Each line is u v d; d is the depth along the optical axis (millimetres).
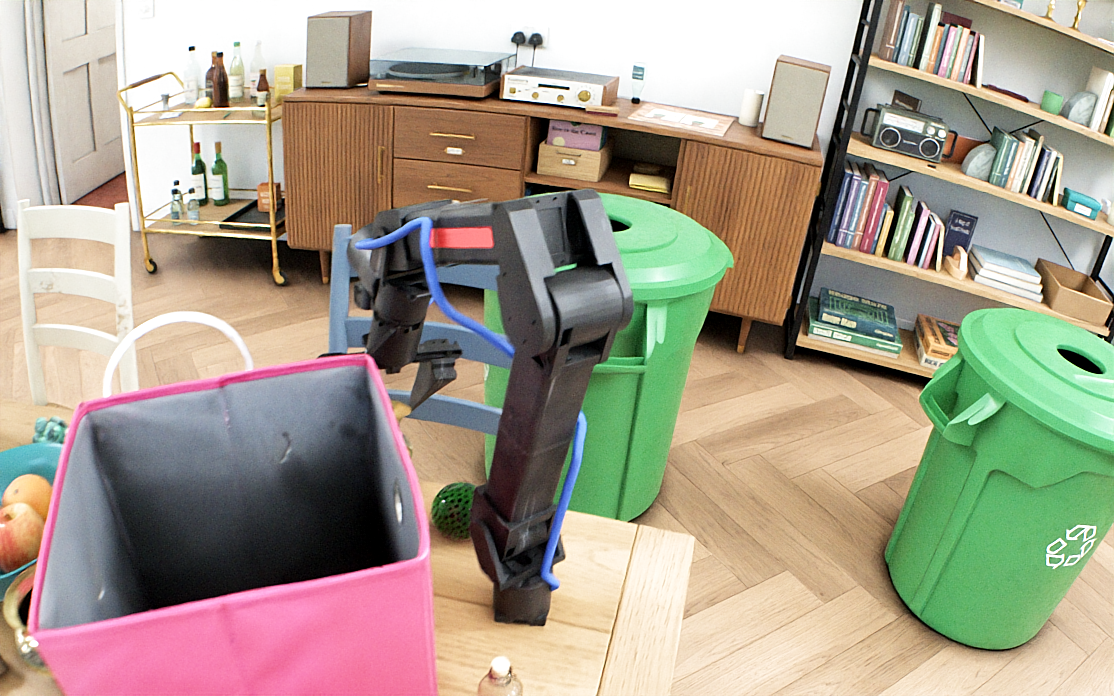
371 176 2556
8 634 696
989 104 2481
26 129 3031
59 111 3144
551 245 582
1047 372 1550
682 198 2493
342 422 704
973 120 2537
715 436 2487
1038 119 2473
